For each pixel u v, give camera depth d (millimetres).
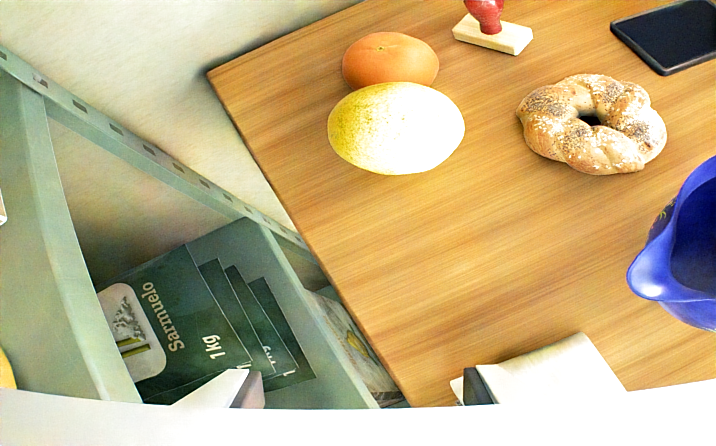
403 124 322
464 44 435
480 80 417
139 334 517
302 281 1141
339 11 515
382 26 465
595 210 354
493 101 406
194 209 742
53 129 506
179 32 465
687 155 352
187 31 467
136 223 718
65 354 259
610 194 355
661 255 222
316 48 473
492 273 354
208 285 581
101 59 455
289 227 897
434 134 328
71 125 472
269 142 442
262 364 539
